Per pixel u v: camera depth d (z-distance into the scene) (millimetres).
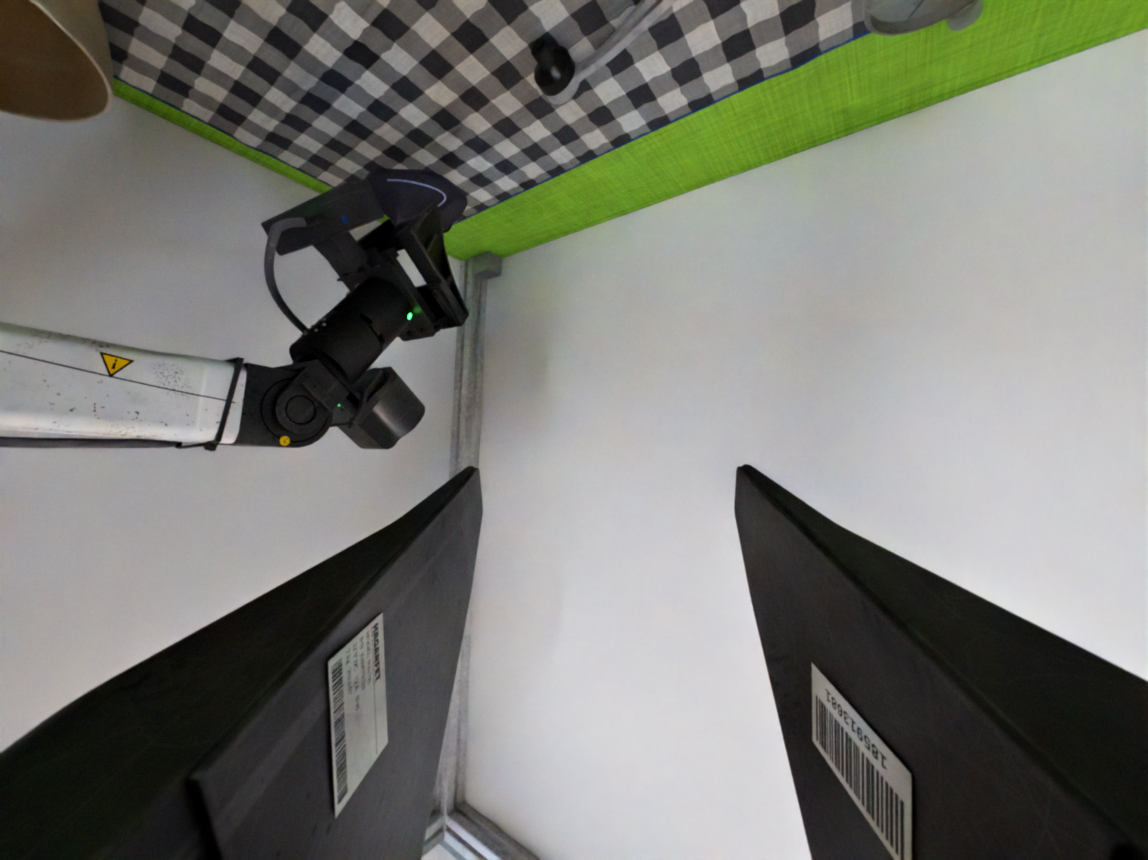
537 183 609
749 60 414
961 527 416
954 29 361
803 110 472
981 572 405
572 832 636
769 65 418
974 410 418
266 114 495
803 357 511
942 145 451
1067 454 379
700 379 584
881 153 483
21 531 416
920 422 441
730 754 519
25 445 269
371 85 455
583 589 664
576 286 727
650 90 451
